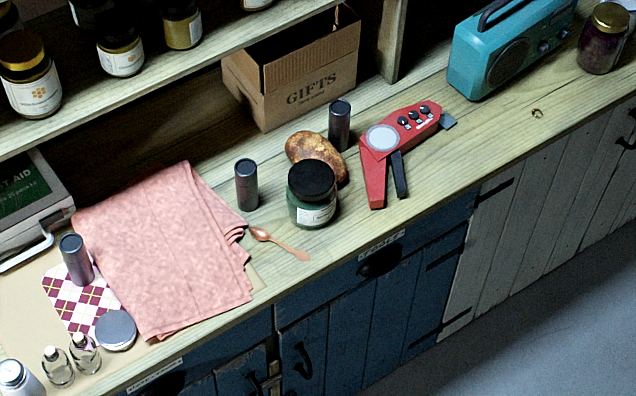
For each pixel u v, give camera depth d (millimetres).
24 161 1610
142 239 1566
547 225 2162
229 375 1734
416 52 1859
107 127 1743
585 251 2610
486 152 1724
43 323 1518
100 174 1683
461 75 1753
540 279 2558
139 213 1595
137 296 1505
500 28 1688
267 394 1913
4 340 1500
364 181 1673
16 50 1287
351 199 1662
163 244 1562
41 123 1367
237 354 1710
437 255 1901
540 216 2090
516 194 1910
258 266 1583
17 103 1338
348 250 1603
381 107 1779
